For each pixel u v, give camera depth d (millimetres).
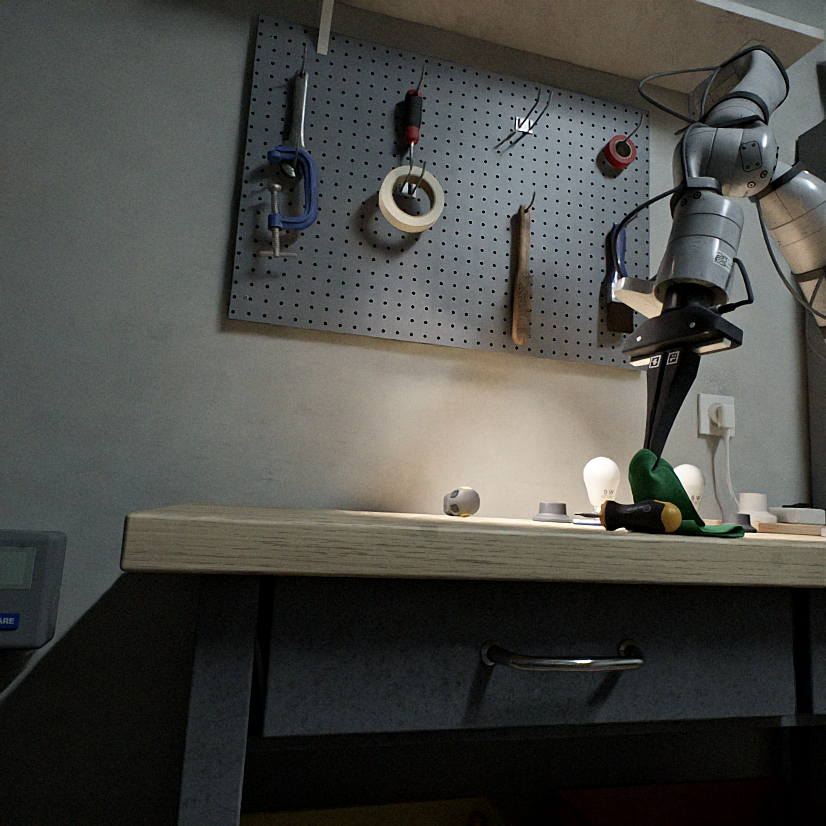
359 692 486
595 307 1227
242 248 1056
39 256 990
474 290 1162
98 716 932
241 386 1048
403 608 503
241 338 1058
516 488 1158
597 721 535
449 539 462
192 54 1097
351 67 1152
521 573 474
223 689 462
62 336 984
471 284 1161
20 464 946
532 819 1088
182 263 1048
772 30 1193
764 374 1345
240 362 1053
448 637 510
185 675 970
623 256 1232
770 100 808
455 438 1138
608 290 1214
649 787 950
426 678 501
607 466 1042
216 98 1099
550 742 1114
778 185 904
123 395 997
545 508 950
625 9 1163
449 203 1170
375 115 1153
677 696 559
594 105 1288
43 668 921
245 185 1071
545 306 1197
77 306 996
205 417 1026
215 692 460
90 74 1046
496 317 1167
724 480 1283
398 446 1108
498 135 1217
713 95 902
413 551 454
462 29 1233
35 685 916
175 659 969
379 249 1121
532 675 525
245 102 1112
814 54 1507
